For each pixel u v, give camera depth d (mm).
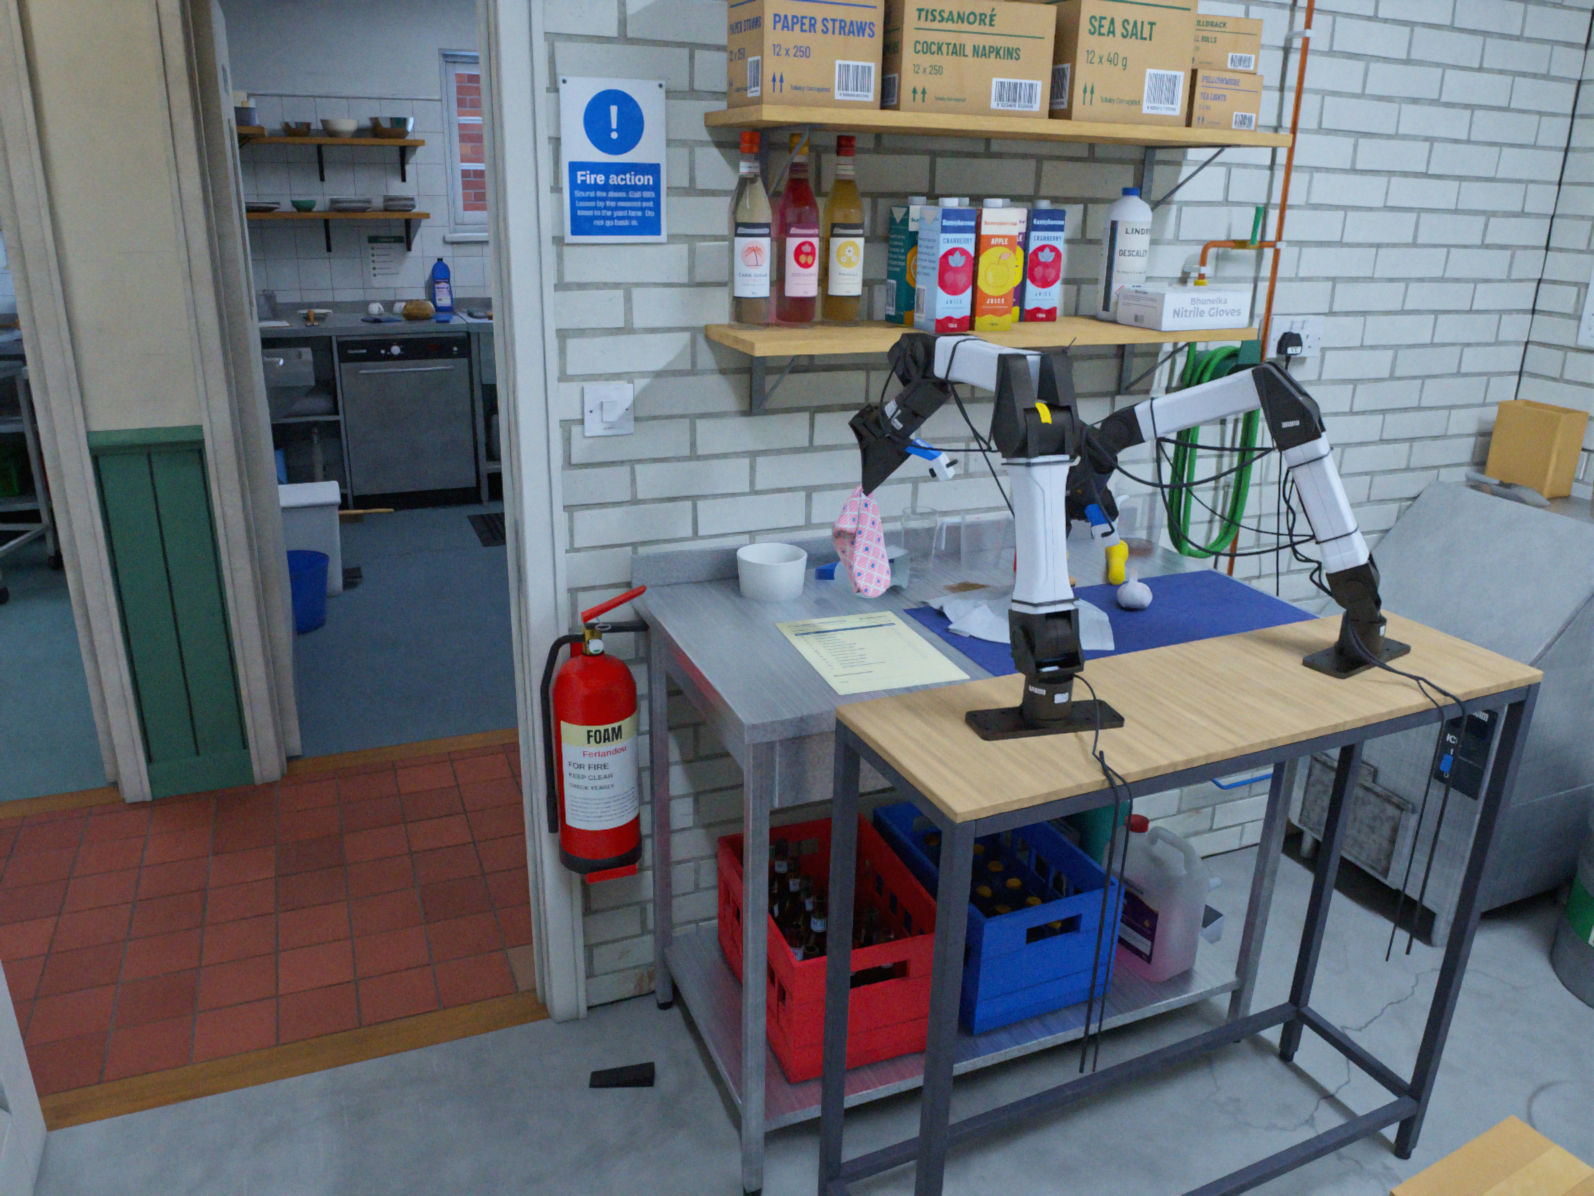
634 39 1818
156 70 2581
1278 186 2374
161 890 2707
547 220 1823
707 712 1908
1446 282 2648
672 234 1936
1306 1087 2185
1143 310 2091
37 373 2794
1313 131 2371
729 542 2155
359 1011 2338
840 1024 1703
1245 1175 1819
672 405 2030
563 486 2000
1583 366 2688
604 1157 1999
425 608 4519
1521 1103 2145
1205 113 2001
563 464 1992
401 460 5697
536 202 1814
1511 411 2709
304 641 4175
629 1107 2111
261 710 3133
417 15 5636
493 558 5125
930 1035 1417
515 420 1931
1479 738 2406
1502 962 2551
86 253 2664
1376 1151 2035
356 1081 2151
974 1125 1914
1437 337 2687
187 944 2520
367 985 2411
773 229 1998
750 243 1881
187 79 2615
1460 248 2632
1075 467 1956
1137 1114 2117
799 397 2115
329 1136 2023
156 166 2663
